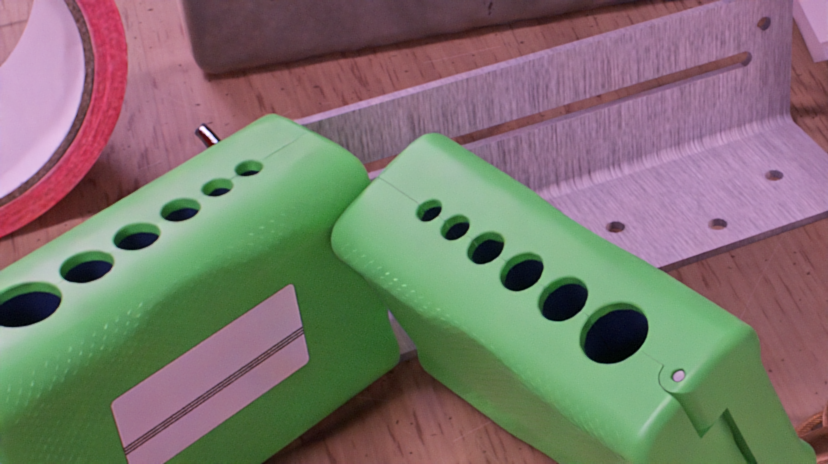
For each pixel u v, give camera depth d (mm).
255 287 429
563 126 532
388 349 472
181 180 434
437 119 510
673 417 384
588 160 543
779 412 413
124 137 570
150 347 410
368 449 464
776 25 550
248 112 580
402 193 435
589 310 401
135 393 413
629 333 410
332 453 463
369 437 468
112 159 561
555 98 525
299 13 587
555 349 398
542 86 521
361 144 502
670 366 387
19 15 625
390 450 464
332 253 445
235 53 588
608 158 546
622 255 409
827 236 531
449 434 468
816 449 455
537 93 521
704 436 395
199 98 586
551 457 458
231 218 423
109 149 565
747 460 416
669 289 400
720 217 533
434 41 612
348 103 584
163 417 422
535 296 407
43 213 540
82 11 504
